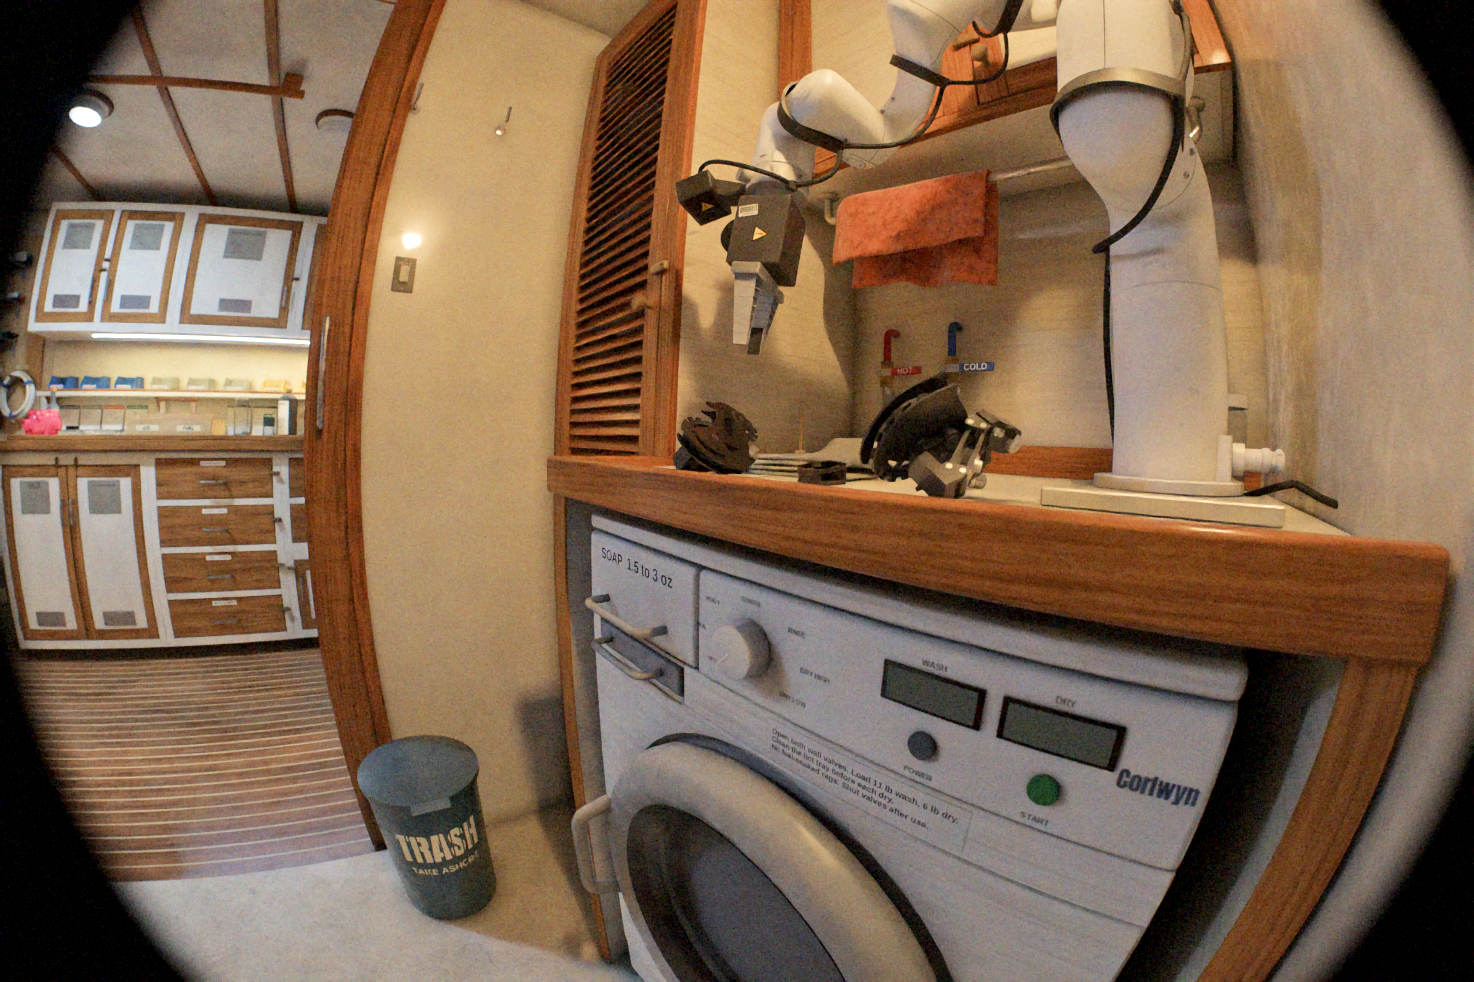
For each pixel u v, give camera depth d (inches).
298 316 66.34
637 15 34.84
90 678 31.17
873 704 11.48
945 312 34.89
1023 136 23.32
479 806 29.71
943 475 11.60
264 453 58.40
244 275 58.31
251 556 56.85
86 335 39.70
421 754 28.92
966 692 9.66
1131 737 7.15
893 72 26.17
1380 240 4.96
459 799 27.15
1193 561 5.96
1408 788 2.62
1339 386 8.47
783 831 12.08
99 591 37.00
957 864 9.58
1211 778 5.91
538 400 41.11
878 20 26.55
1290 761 5.61
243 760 33.76
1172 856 6.06
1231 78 13.49
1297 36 5.66
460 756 30.29
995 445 13.18
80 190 32.02
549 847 36.05
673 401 29.18
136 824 18.03
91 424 44.19
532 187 38.68
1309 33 4.97
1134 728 7.13
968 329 33.63
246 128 40.24
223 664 50.22
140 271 43.91
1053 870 7.89
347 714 30.23
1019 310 30.80
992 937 8.56
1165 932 9.08
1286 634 4.78
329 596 29.96
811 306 37.04
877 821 11.37
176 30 19.68
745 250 20.77
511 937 25.31
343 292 29.68
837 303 39.17
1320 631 4.38
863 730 11.66
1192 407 11.18
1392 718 3.40
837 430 39.83
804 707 13.08
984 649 9.84
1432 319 3.56
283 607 60.18
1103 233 26.16
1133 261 12.24
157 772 25.24
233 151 43.73
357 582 30.76
